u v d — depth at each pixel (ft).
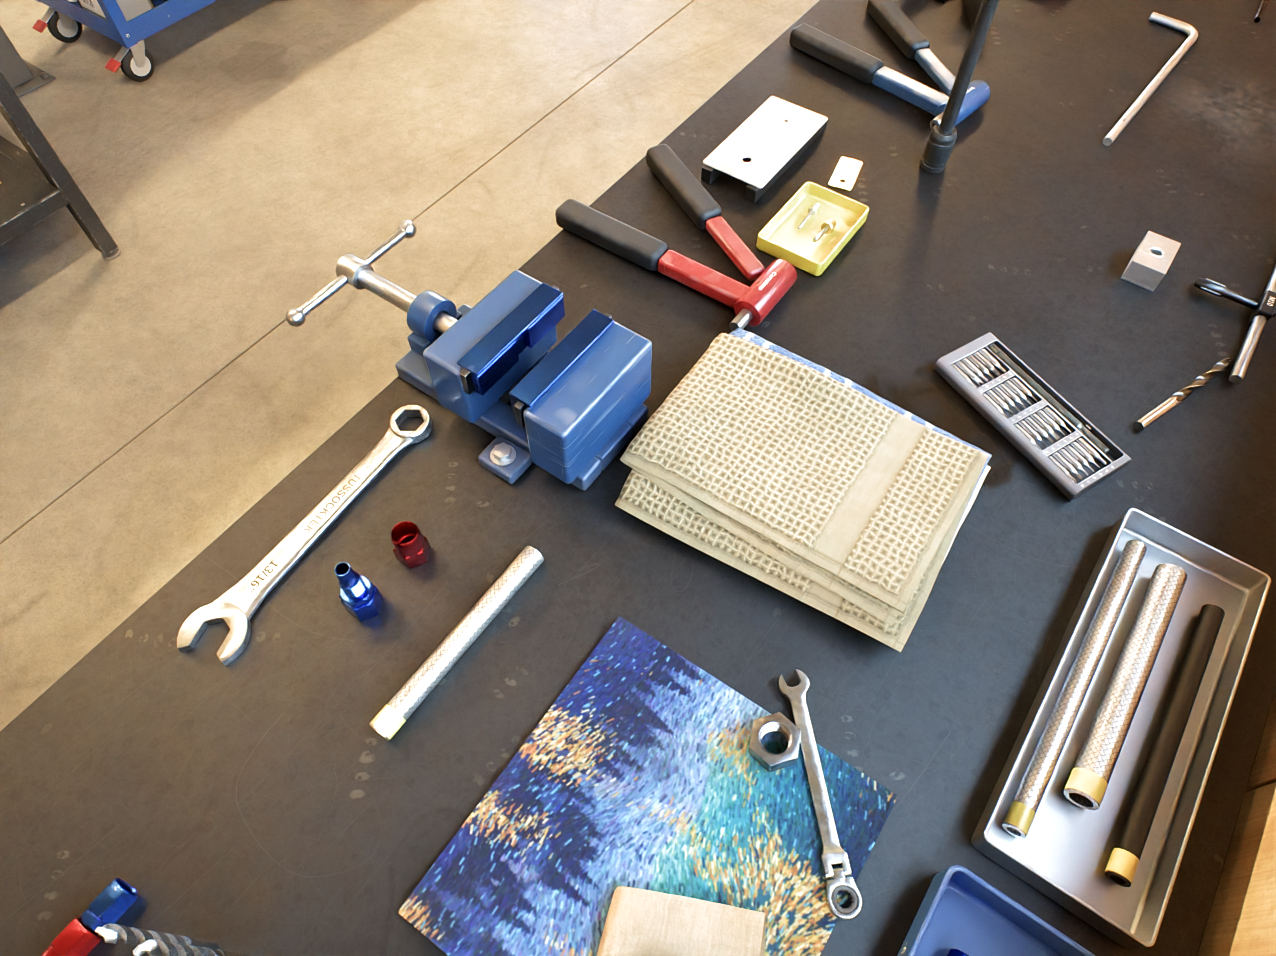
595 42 8.659
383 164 7.559
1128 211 2.715
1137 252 2.506
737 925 1.534
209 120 7.901
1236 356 2.378
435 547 2.031
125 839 1.668
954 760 1.761
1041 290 2.517
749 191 2.697
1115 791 1.722
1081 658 1.832
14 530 5.485
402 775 1.739
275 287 6.707
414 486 2.126
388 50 8.558
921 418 2.249
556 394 1.944
